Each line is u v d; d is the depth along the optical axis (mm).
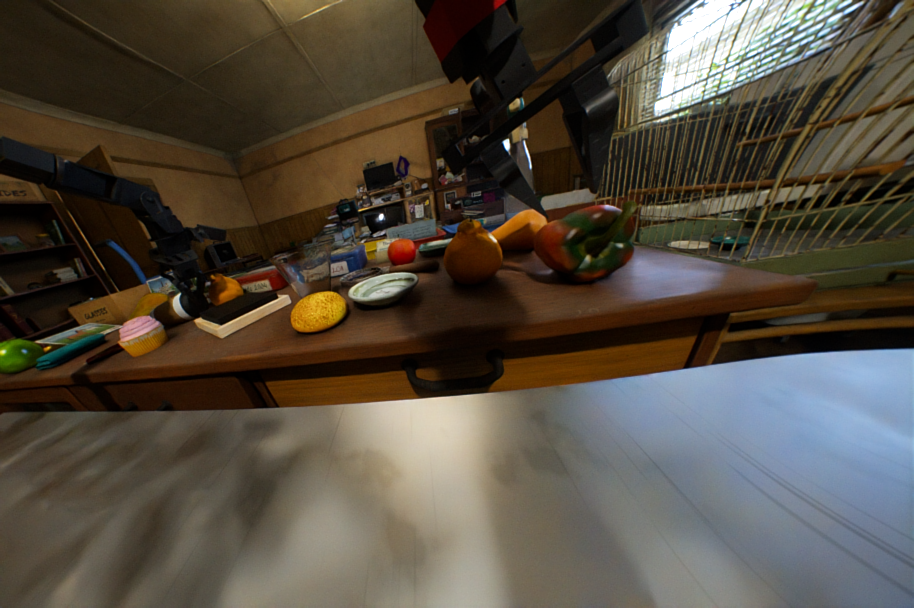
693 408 99
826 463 70
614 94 128
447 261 264
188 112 2357
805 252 217
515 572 69
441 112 3140
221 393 283
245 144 3586
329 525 95
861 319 237
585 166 175
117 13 1187
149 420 194
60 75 1423
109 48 1365
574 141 174
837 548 56
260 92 2413
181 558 90
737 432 84
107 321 621
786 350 771
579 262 190
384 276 322
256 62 1956
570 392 128
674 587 56
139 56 1494
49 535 108
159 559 91
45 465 163
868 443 72
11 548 106
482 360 233
